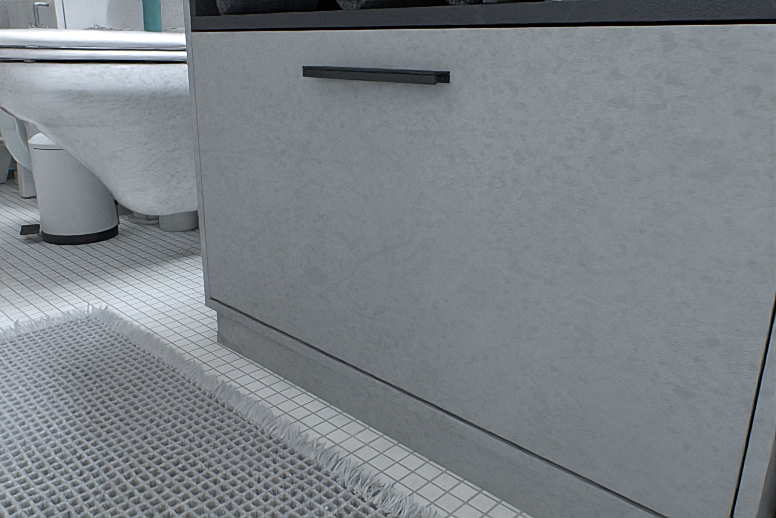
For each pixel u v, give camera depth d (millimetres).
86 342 1021
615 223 529
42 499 668
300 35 748
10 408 832
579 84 525
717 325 489
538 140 562
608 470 582
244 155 877
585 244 551
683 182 485
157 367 954
